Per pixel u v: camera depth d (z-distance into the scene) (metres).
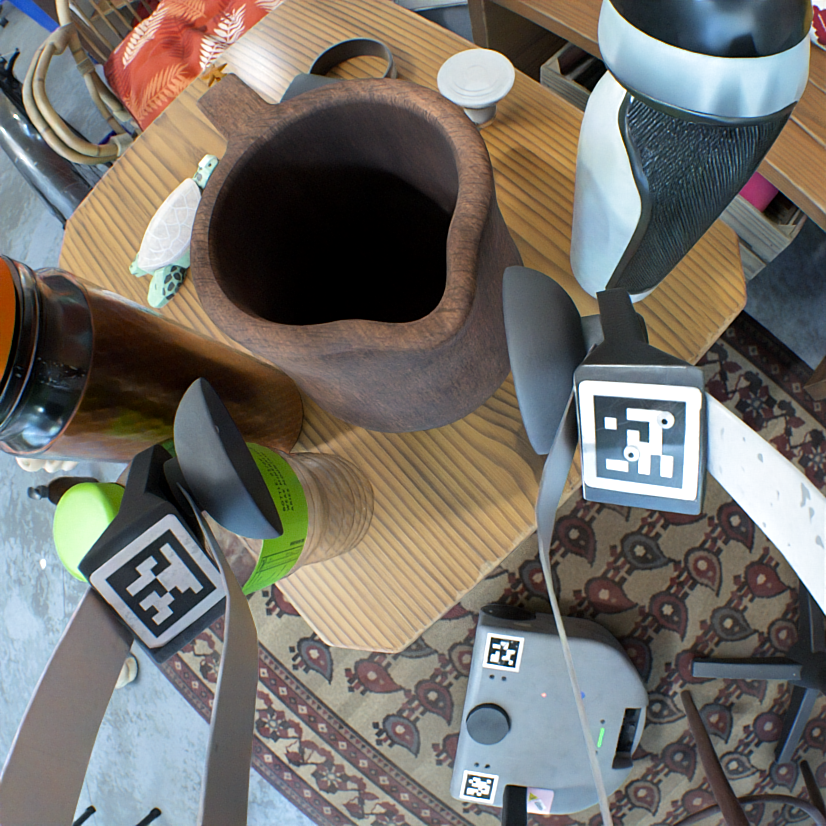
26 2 1.168
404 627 0.305
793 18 0.083
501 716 0.749
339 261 0.281
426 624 0.302
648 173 0.158
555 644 0.760
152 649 0.076
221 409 0.124
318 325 0.143
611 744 0.720
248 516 0.096
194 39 0.691
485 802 0.749
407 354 0.140
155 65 0.693
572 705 0.742
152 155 0.392
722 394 0.891
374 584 0.311
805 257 0.879
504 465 0.303
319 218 0.234
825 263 0.867
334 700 0.982
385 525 0.314
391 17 0.358
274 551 0.178
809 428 0.845
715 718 0.822
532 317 0.087
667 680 0.854
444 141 0.150
